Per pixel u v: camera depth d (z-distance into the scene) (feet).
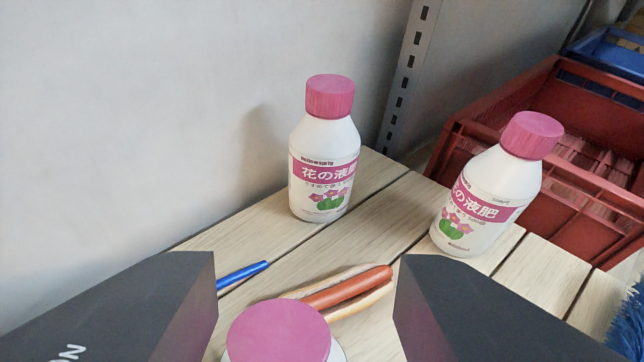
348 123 1.155
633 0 6.190
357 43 1.453
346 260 1.365
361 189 1.666
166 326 0.203
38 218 0.941
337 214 1.467
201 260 0.288
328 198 1.345
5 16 0.602
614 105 2.594
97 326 0.197
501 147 1.054
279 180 1.710
